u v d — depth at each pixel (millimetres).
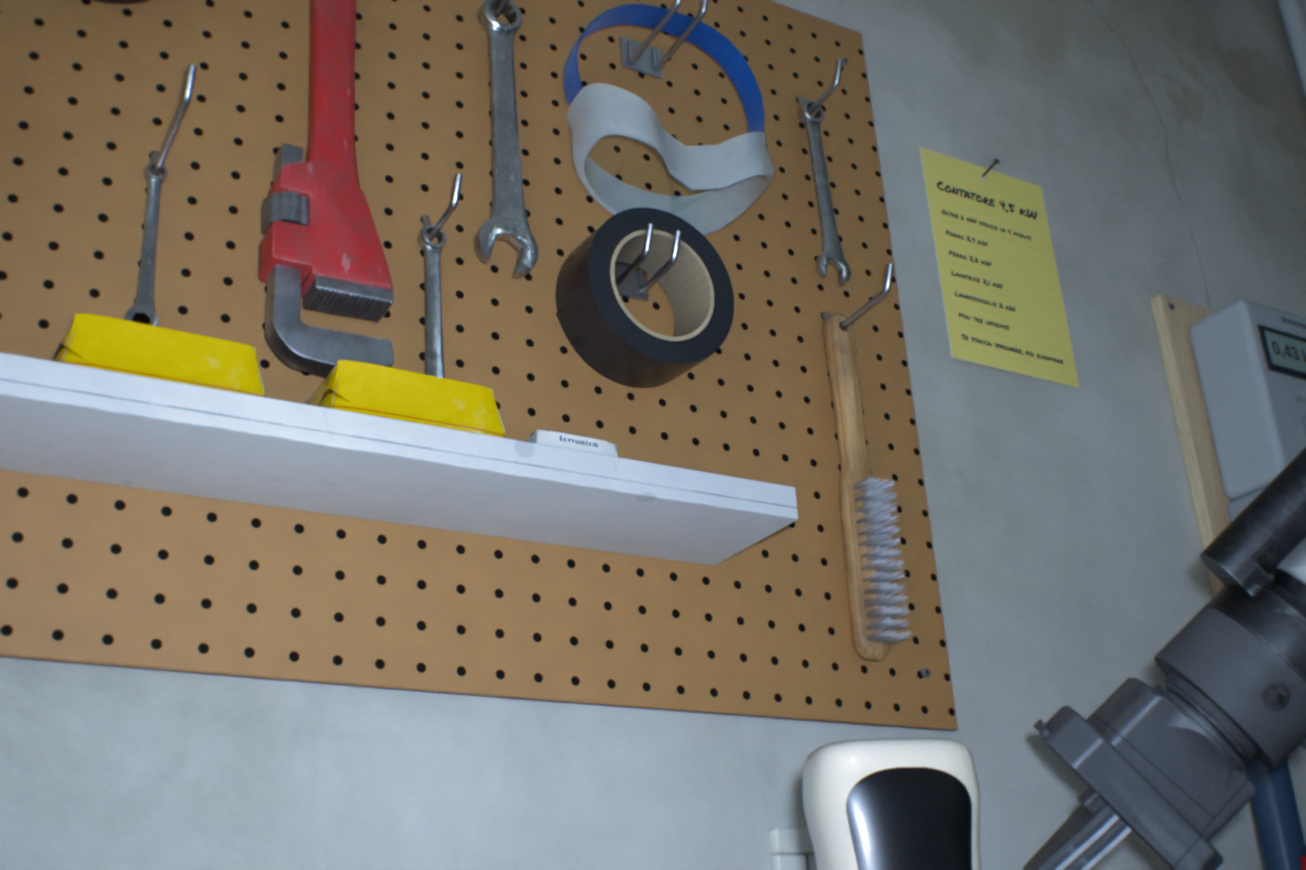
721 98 1160
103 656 761
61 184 847
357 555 856
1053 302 1309
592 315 961
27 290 813
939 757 650
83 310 826
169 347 761
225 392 745
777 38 1223
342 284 869
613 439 982
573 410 974
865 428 1105
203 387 740
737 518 900
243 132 924
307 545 842
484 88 1039
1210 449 1332
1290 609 775
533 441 887
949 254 1260
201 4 943
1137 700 796
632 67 1118
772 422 1060
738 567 995
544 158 1043
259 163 921
